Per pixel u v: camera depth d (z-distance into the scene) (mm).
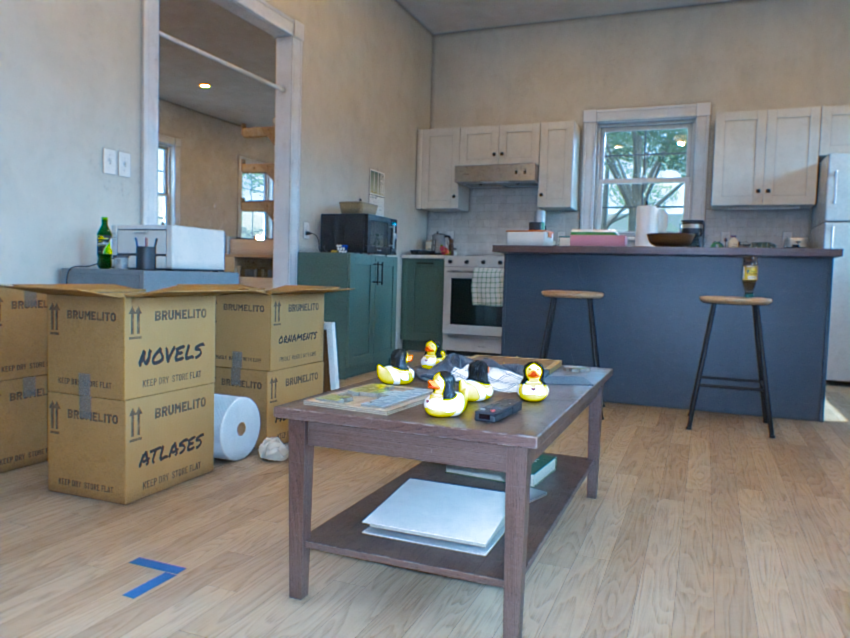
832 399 4400
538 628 1408
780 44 5708
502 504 1637
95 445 2097
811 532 2004
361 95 5525
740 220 5872
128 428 2063
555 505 1785
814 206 5514
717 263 3810
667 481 2477
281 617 1422
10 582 1544
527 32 6493
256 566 1665
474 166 6266
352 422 1398
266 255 4957
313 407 1470
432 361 2076
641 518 2081
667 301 3917
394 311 5278
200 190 10602
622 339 4020
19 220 2837
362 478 2406
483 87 6678
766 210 5794
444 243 6595
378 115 5821
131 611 1429
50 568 1621
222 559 1699
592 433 2247
